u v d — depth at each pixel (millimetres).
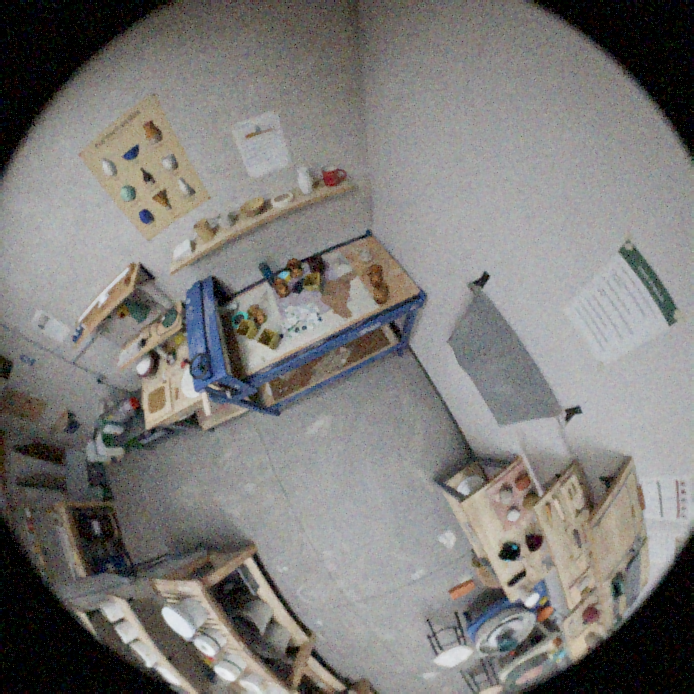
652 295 178
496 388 810
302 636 802
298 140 750
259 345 1162
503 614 564
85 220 438
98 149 268
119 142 317
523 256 524
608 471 353
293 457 1686
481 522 773
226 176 746
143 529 1323
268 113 577
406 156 728
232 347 1176
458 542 1248
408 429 1702
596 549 183
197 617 421
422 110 485
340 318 1178
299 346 1137
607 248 257
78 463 1367
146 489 1549
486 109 313
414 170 747
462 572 1107
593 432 428
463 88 308
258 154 730
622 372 304
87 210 416
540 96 169
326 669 613
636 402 261
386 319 1194
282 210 894
